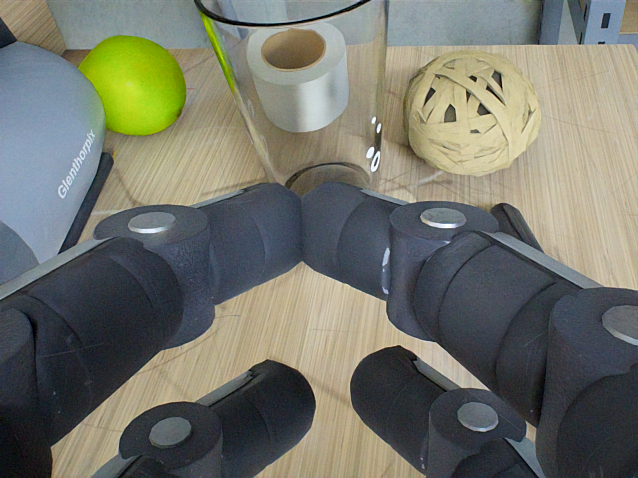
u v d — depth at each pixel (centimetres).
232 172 40.2
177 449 9.8
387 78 46.4
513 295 7.3
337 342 30.1
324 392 28.2
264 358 29.8
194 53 51.9
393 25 126.8
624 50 46.2
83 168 34.2
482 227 9.1
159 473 9.3
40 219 30.0
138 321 7.6
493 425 10.3
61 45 53.8
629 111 40.9
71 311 7.0
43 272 7.6
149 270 8.1
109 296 7.4
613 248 32.7
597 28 73.9
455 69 34.7
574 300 7.0
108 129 45.0
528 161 38.3
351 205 10.1
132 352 7.5
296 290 32.6
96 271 7.6
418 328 9.1
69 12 57.7
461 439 10.1
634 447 5.0
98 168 39.7
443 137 34.2
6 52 33.9
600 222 34.1
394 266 9.2
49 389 6.4
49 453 6.7
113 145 43.5
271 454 11.0
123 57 39.8
